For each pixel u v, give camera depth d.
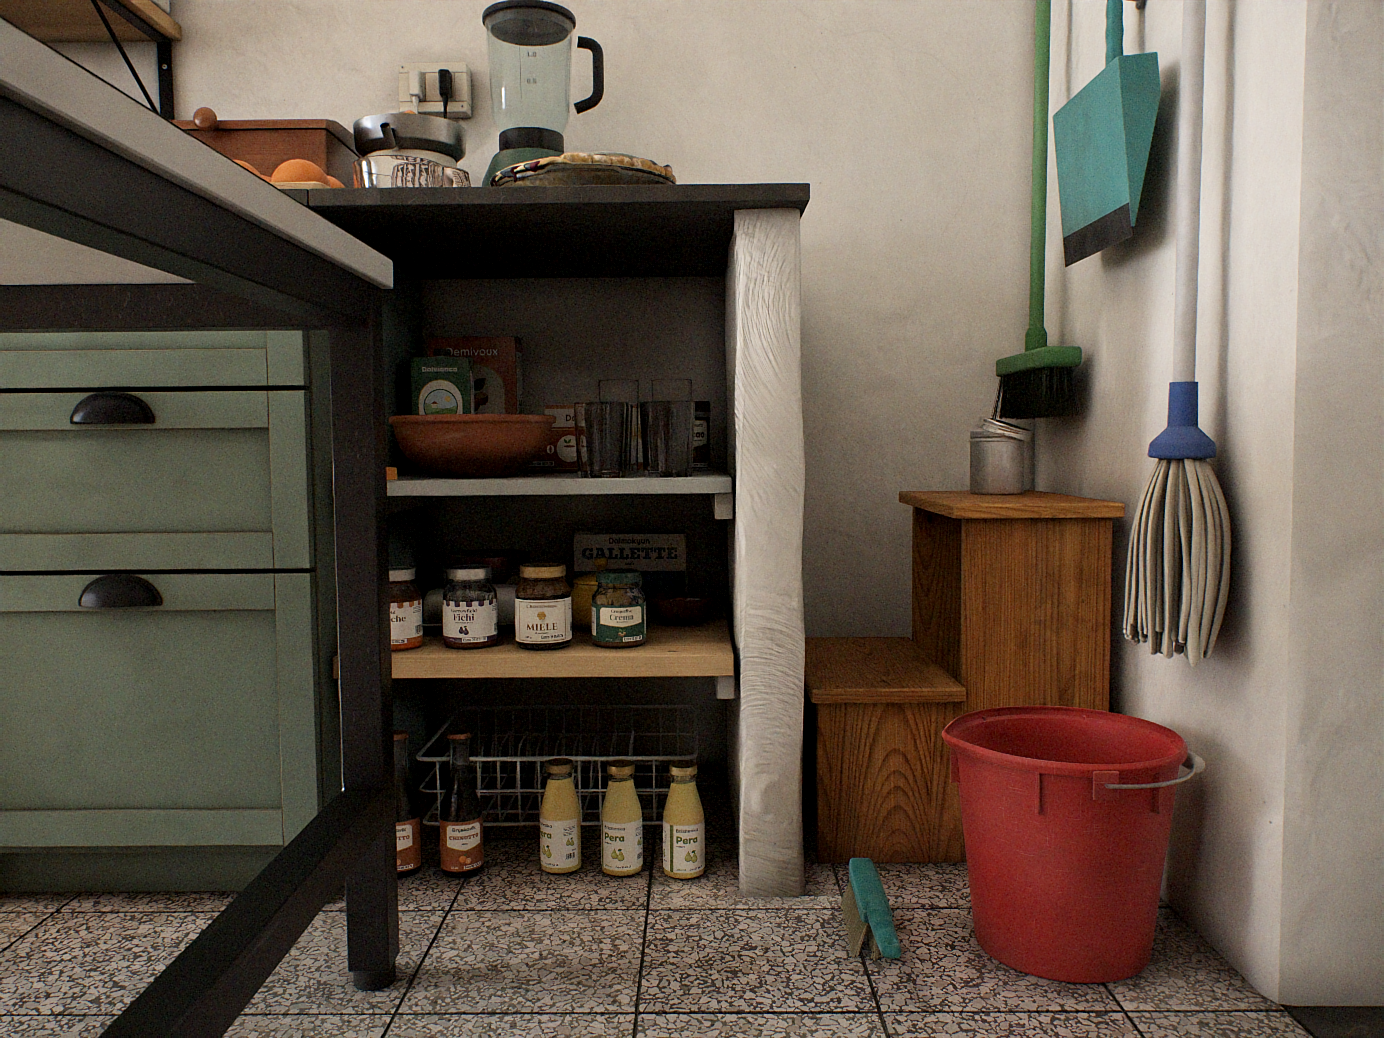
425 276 1.881
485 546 1.952
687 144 1.902
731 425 1.597
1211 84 1.251
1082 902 1.163
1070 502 1.483
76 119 0.566
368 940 1.176
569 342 1.926
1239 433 1.192
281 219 0.854
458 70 1.854
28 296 1.129
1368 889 1.121
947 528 1.829
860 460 1.936
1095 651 1.498
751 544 1.381
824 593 1.953
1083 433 1.673
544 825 1.490
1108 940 1.171
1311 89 1.070
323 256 0.976
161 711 1.376
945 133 1.894
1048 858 1.165
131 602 1.335
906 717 1.507
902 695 1.485
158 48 1.889
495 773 1.953
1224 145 1.220
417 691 1.857
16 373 1.341
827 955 1.251
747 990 1.173
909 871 1.493
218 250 0.761
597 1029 1.098
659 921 1.344
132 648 1.371
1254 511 1.162
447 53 1.893
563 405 1.817
